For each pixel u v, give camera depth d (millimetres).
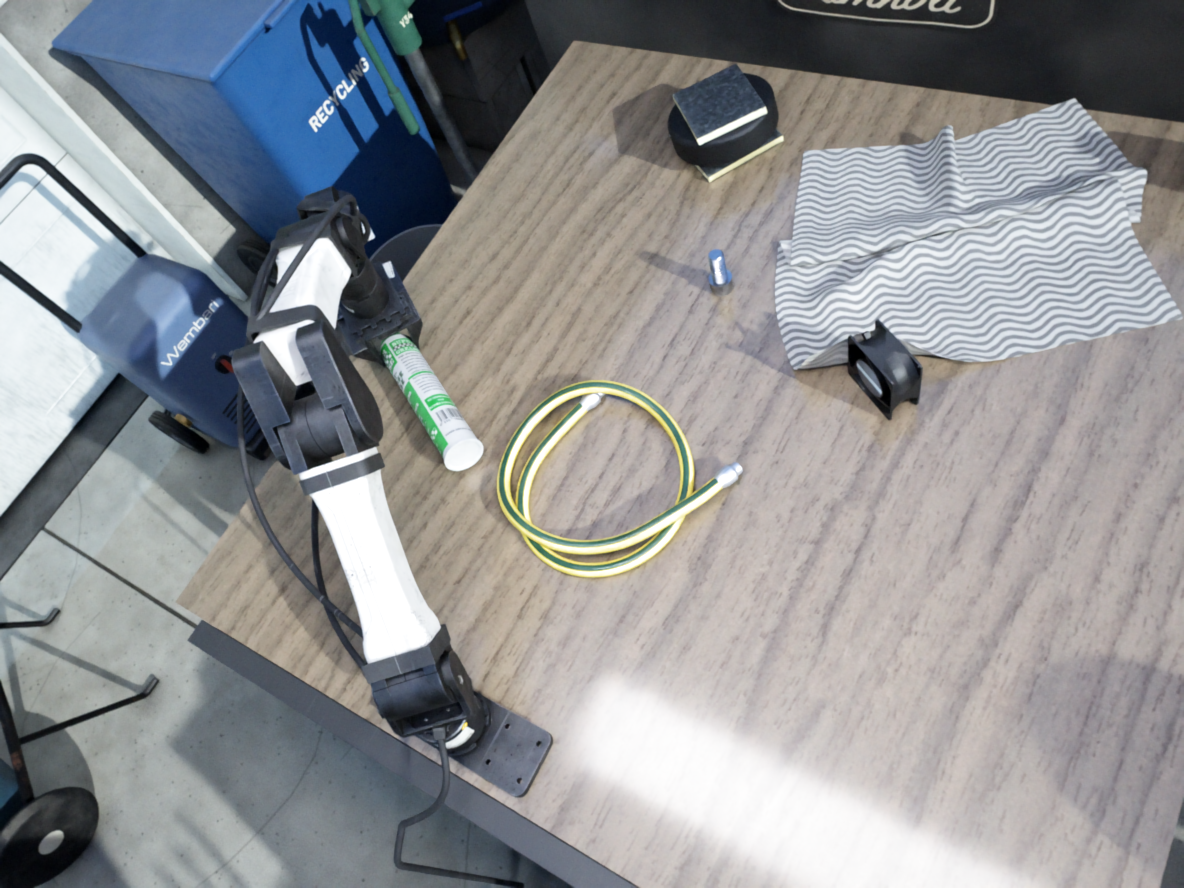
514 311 1208
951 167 1100
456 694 843
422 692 824
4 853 1694
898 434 974
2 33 1861
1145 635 814
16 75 1951
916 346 977
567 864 849
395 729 861
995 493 915
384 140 2112
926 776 804
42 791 1968
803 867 794
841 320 1064
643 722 893
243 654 1057
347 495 810
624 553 990
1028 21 1137
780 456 998
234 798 1842
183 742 1937
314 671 1018
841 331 1057
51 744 2022
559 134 1362
